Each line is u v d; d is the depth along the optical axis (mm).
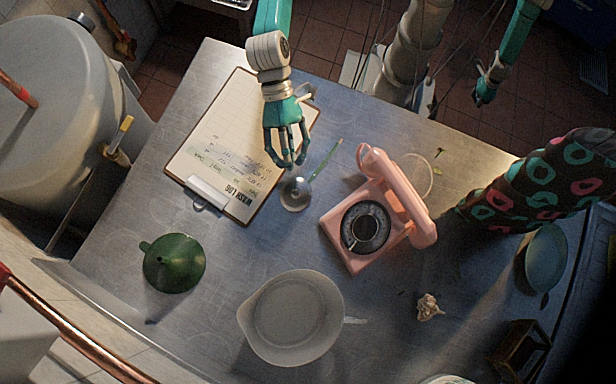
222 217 766
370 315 527
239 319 645
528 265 366
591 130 192
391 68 1042
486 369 318
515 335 302
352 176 679
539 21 1106
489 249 445
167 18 2059
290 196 713
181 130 901
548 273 322
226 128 852
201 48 980
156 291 745
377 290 545
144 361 478
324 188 697
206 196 792
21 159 863
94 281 809
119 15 1822
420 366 414
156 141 915
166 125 923
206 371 514
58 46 972
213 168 822
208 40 982
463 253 478
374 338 499
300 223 687
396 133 668
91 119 866
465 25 1360
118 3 1787
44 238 1052
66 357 378
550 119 926
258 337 610
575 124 817
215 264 724
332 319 561
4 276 264
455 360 376
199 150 855
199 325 672
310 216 684
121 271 797
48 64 955
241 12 1536
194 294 710
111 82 945
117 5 1786
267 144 725
